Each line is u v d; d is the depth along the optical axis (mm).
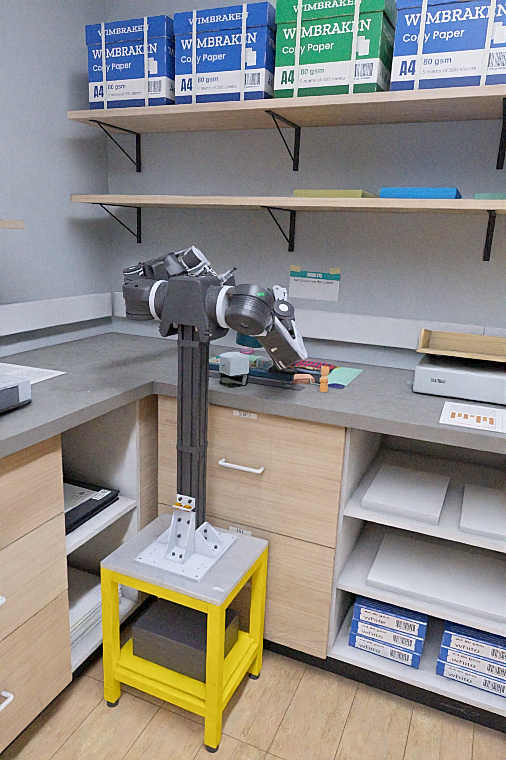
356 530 1847
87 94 2170
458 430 1379
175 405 1735
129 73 1894
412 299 1952
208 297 1358
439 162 1824
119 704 1647
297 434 1585
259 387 1694
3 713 1362
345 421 1492
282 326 1442
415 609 1576
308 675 1782
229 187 2137
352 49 1592
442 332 1854
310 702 1680
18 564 1337
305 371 1885
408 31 1529
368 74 1591
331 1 1588
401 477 1762
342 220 1991
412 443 2042
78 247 2241
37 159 1987
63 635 1533
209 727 1486
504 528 1496
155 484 1911
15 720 1404
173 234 2279
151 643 1591
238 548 1612
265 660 1838
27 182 1961
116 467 1823
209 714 1476
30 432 1278
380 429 1457
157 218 2293
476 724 1628
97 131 2249
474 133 1766
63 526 1469
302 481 1611
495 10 1440
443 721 1633
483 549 1871
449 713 1658
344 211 1972
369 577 1656
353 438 1589
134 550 1582
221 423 1681
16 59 1849
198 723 1595
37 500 1366
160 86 1858
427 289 1924
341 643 1759
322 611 1679
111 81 1928
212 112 1787
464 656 1597
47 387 1608
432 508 1566
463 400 1640
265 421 1618
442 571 1701
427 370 1659
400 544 1842
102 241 2369
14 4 1814
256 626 1704
